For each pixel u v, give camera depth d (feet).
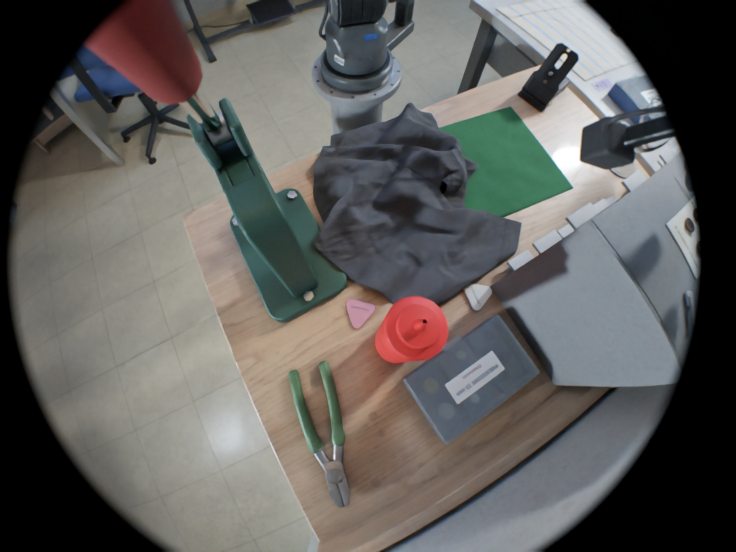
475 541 0.754
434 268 1.363
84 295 4.455
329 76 1.730
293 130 5.486
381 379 1.275
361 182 1.423
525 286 1.150
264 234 0.847
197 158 5.317
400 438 1.194
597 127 0.511
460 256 1.414
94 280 4.542
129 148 5.465
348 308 1.366
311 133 5.453
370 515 1.093
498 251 1.426
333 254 1.405
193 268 4.590
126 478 3.540
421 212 1.446
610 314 0.812
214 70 6.153
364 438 1.196
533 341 1.261
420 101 5.699
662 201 0.781
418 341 0.793
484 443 1.177
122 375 4.036
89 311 4.364
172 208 4.967
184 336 4.234
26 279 4.560
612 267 0.744
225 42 6.502
